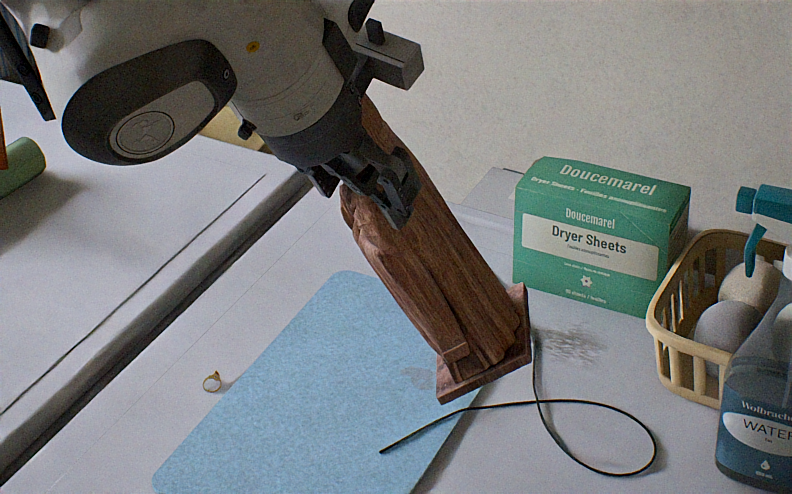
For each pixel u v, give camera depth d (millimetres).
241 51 941
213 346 1523
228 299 1594
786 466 1307
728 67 1653
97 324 1546
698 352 1392
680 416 1420
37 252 1662
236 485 1341
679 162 1729
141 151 947
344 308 1568
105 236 1688
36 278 1619
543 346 1515
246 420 1417
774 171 1675
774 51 1620
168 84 914
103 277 1619
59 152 1851
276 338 1525
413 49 1093
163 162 1827
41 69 953
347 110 1052
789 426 1289
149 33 909
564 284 1579
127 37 909
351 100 1057
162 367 1496
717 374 1429
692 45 1664
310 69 986
